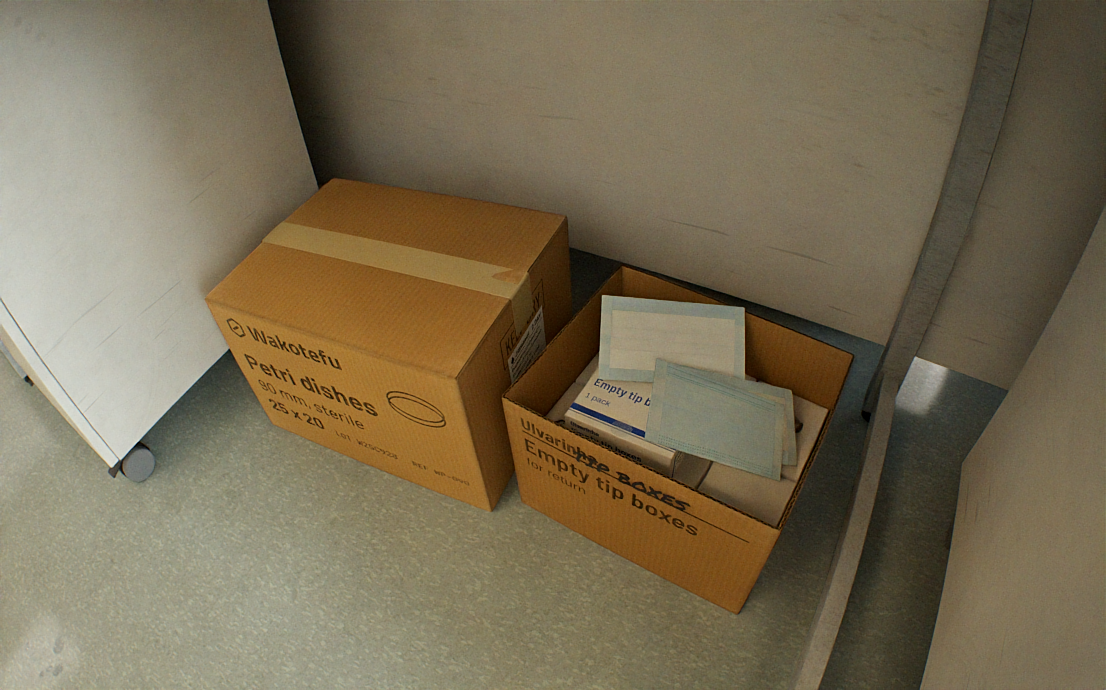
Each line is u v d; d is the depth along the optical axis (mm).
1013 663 358
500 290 728
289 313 728
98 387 742
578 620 720
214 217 852
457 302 721
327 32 953
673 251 925
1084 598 296
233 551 797
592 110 830
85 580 750
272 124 890
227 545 803
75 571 760
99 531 813
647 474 615
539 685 665
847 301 821
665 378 695
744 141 749
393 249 799
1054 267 612
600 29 739
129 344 776
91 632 691
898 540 749
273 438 937
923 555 727
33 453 924
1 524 810
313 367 757
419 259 780
